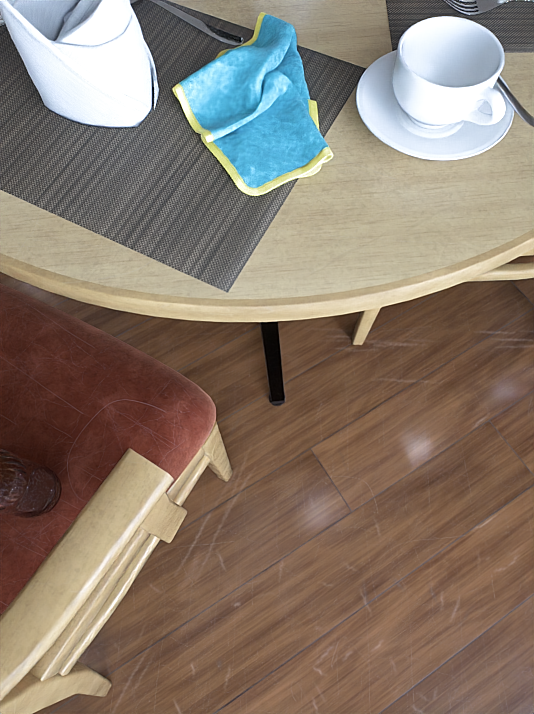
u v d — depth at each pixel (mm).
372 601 982
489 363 1167
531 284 1246
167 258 436
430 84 417
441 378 1155
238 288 425
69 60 425
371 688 927
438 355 1176
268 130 482
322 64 524
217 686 931
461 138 469
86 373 655
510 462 1081
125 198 461
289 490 1064
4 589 559
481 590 987
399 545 1020
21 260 438
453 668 938
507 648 949
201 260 435
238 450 1097
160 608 981
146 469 441
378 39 539
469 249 437
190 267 432
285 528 1035
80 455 613
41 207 458
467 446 1095
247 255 436
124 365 666
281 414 1127
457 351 1180
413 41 458
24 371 655
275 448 1098
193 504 1055
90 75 435
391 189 463
